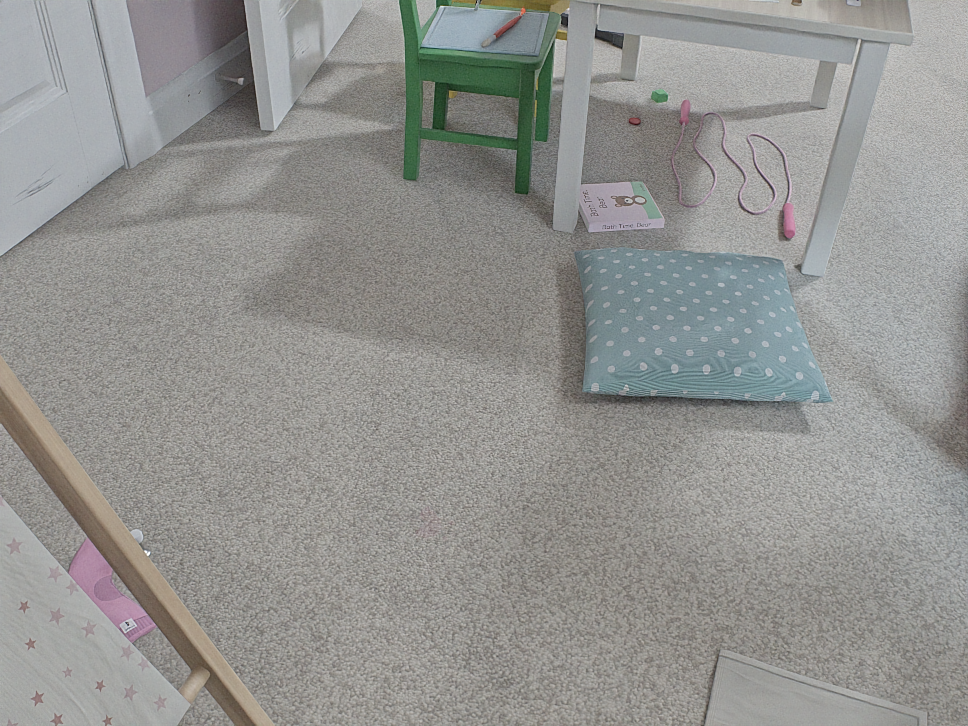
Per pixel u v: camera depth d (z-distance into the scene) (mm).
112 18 1943
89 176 2012
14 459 1434
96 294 1760
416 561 1308
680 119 2339
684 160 2211
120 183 2073
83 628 882
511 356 1650
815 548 1340
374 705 1140
